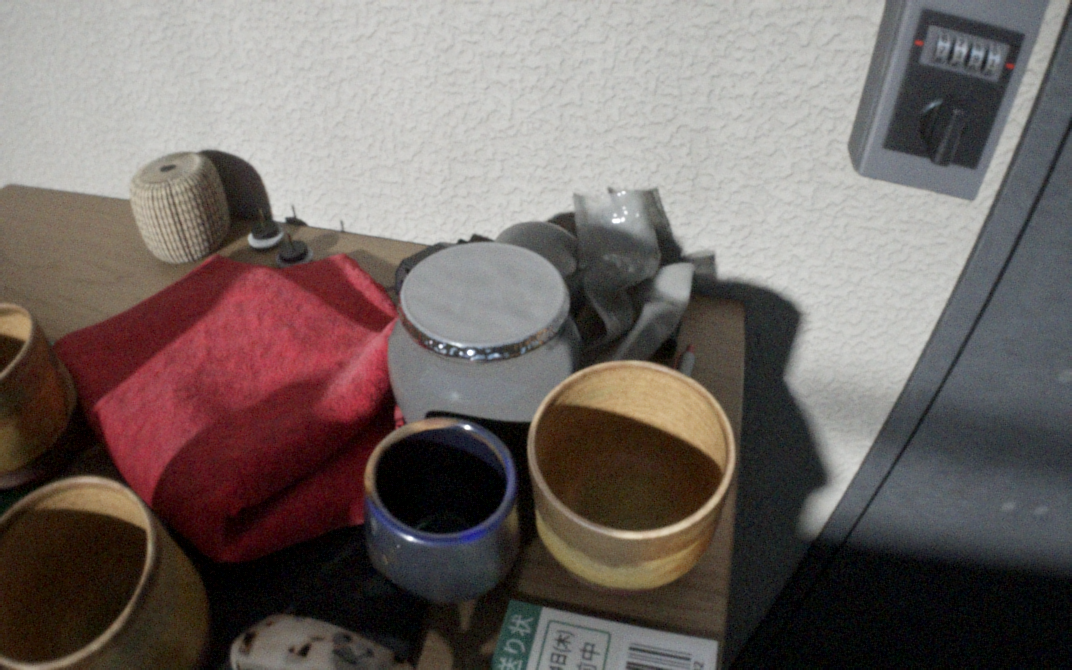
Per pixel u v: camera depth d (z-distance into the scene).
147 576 0.215
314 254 0.508
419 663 0.278
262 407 0.346
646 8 0.365
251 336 0.392
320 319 0.411
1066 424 0.457
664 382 0.301
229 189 0.539
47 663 0.185
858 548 0.623
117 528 0.267
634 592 0.301
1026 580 0.594
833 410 0.524
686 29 0.367
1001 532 0.557
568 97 0.415
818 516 0.616
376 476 0.268
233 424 0.328
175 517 0.289
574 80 0.406
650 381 0.304
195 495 0.283
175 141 0.519
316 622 0.243
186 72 0.471
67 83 0.506
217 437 0.315
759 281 0.466
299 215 0.538
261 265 0.461
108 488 0.245
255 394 0.355
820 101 0.371
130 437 0.324
